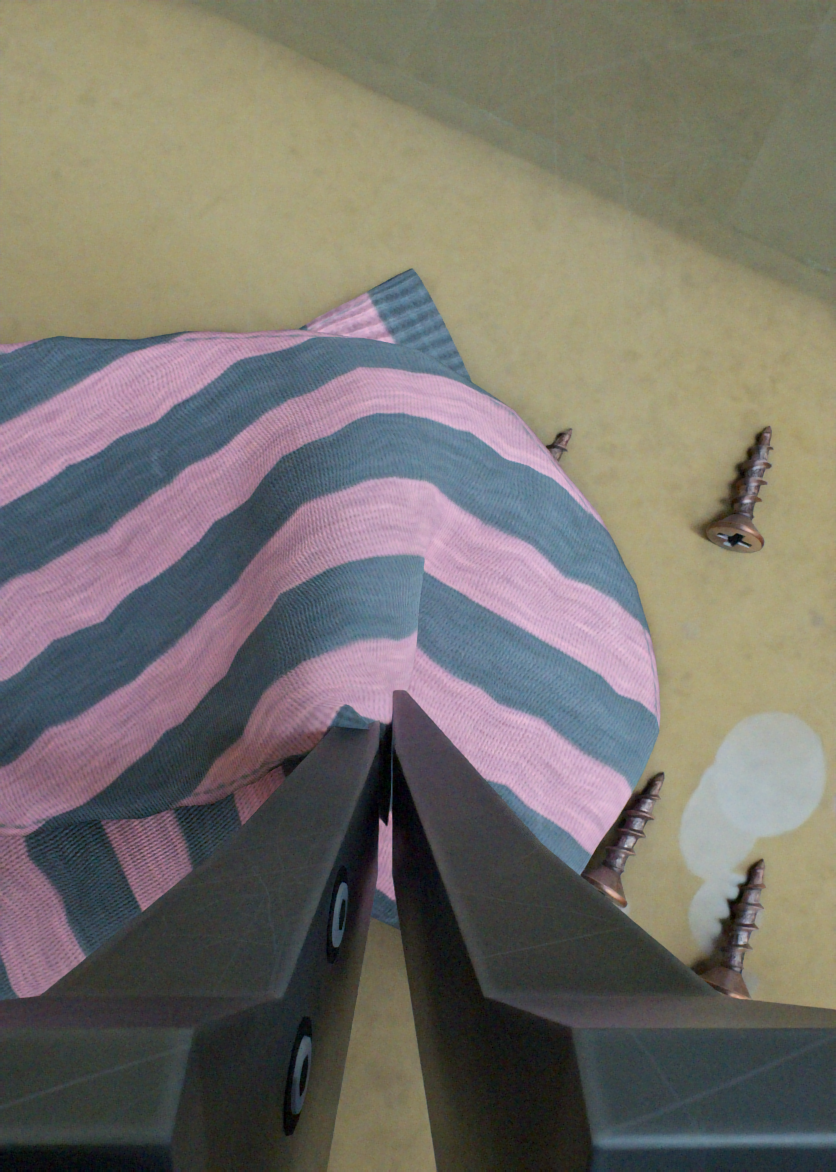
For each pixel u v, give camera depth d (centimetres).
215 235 15.2
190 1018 5.4
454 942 8.0
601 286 15.2
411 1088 13.8
